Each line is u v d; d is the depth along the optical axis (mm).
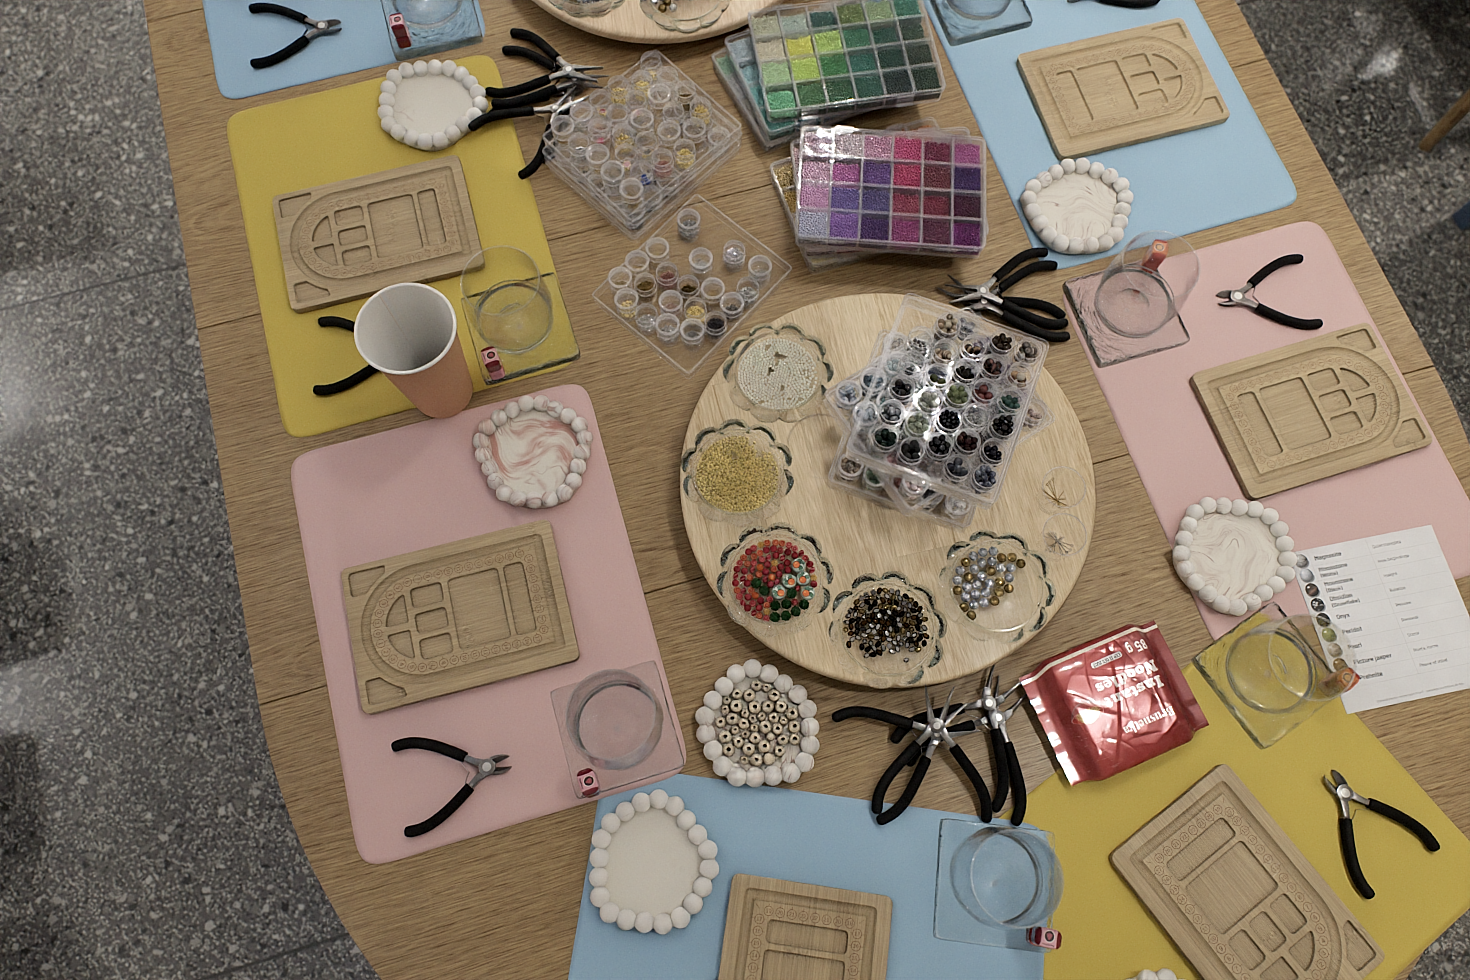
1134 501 1073
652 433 1090
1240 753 997
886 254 1156
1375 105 2124
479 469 1075
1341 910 946
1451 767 996
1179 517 1067
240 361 1110
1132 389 1109
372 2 1250
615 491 1069
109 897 1650
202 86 1213
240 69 1219
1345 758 997
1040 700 996
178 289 1972
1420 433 1090
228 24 1238
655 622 1030
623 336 1123
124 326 1948
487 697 1006
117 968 1620
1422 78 2145
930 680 980
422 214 1156
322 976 1619
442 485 1069
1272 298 1143
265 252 1148
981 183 1185
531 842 967
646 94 1160
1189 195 1181
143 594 1796
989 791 985
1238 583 1040
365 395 1098
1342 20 2187
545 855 964
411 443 1083
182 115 1201
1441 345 1964
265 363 1109
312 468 1073
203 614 1787
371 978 1619
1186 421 1099
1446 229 2039
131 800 1695
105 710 1737
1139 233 1166
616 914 933
